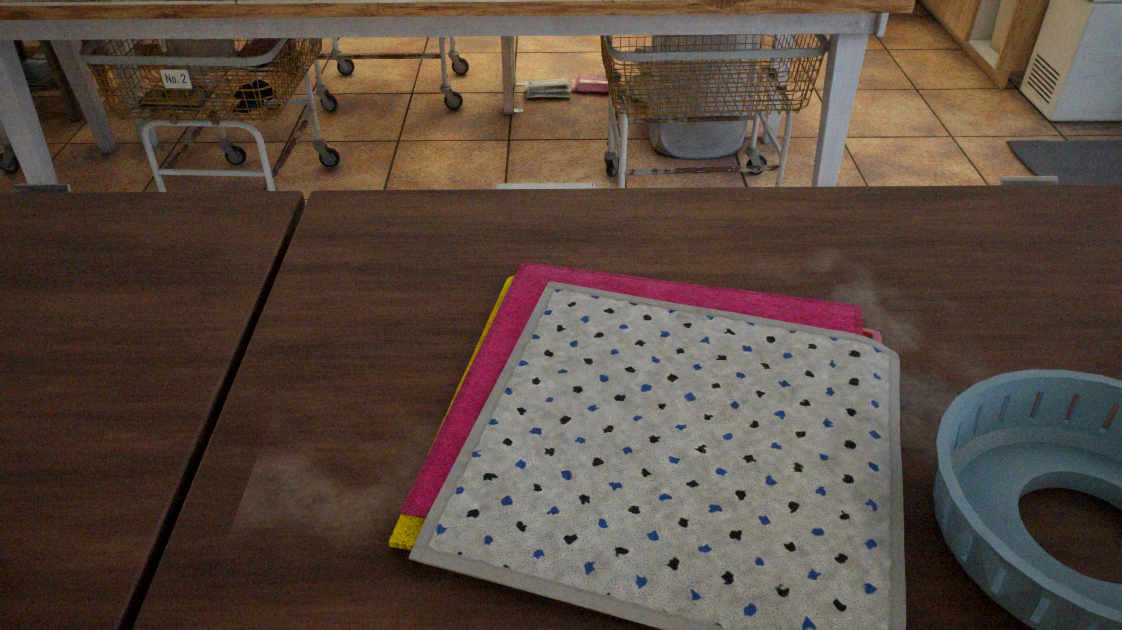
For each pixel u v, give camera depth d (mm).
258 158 3458
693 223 676
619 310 574
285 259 643
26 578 433
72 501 470
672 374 526
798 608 405
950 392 530
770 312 574
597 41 4359
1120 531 450
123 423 515
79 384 541
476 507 449
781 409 502
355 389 536
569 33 2420
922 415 515
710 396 511
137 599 432
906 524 455
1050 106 3614
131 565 438
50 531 455
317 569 436
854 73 2536
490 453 477
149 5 2255
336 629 410
